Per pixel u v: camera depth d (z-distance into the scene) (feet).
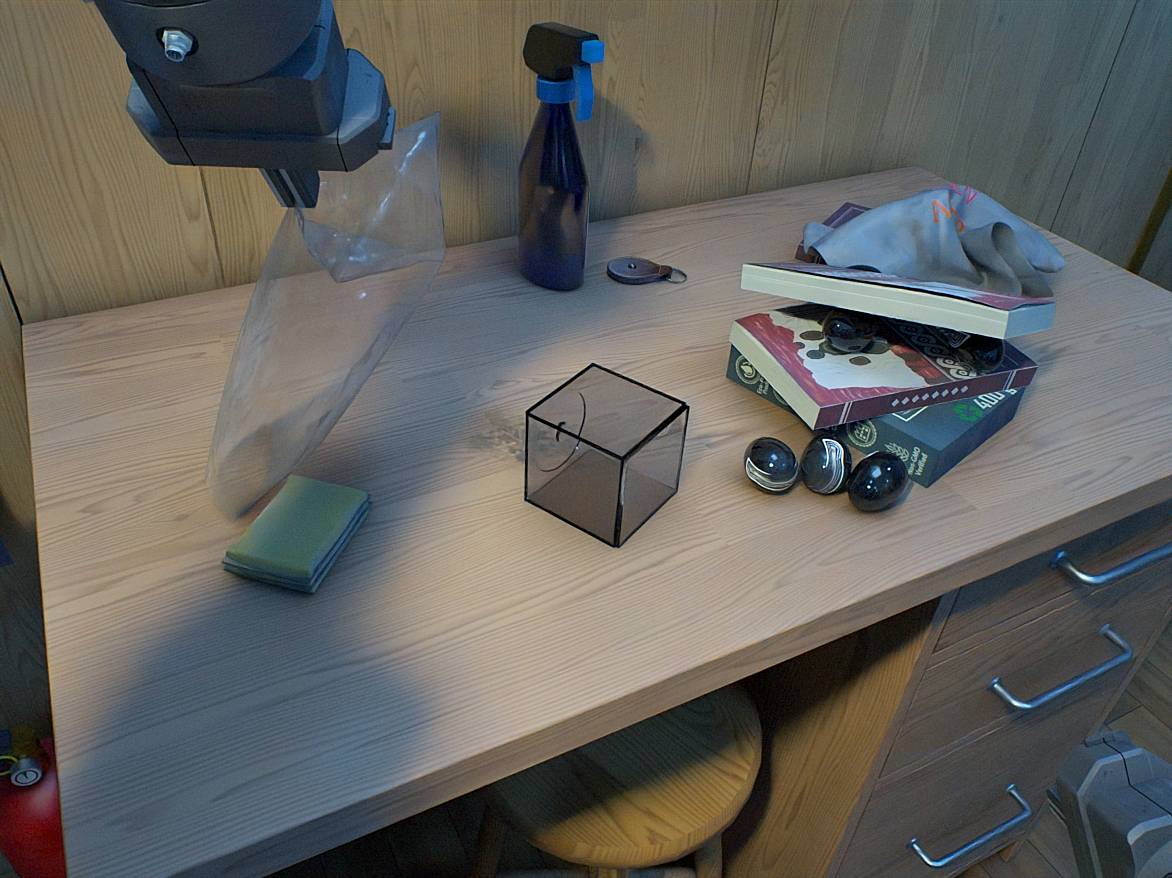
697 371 2.574
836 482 2.110
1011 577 2.499
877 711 2.731
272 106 1.347
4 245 2.537
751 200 3.536
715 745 2.960
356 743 1.599
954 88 3.826
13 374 2.748
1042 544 2.176
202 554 1.942
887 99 3.694
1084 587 2.796
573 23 2.920
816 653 2.943
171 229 2.719
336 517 1.951
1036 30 3.850
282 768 1.555
